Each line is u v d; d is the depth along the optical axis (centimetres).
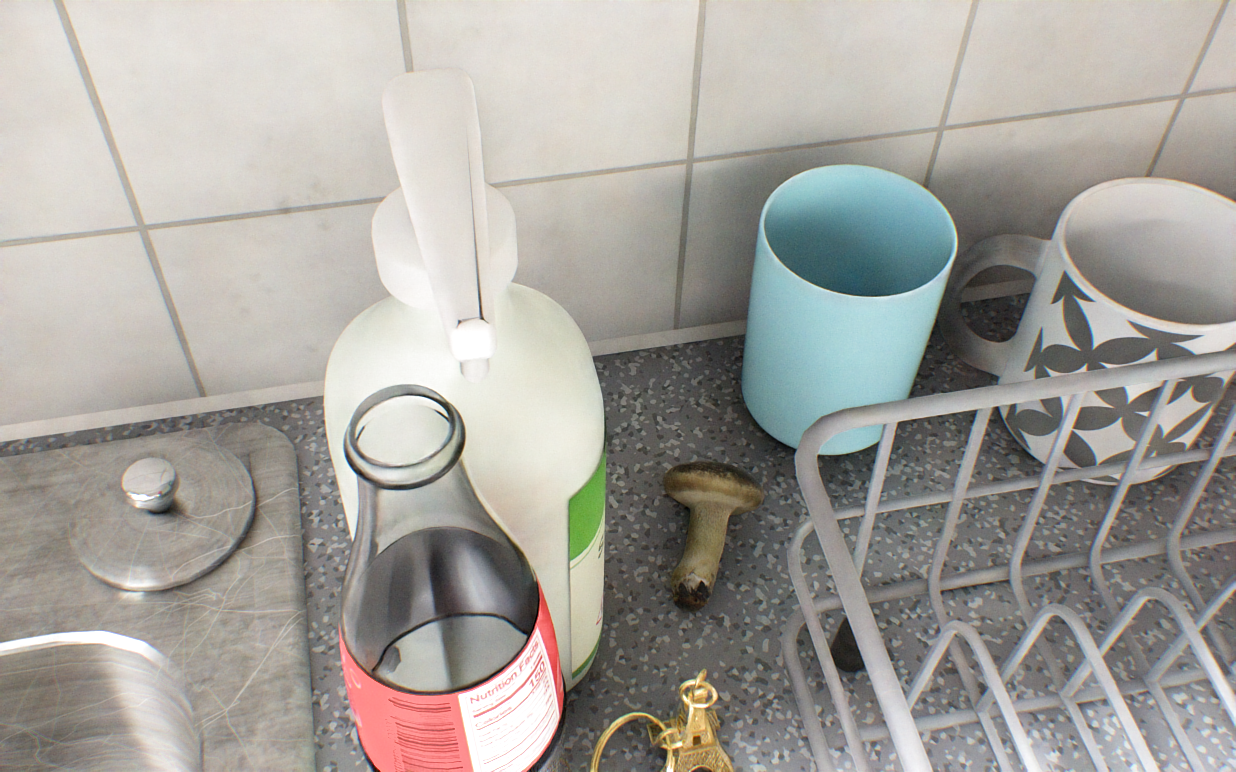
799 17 45.3
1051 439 51.4
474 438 34.6
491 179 47.9
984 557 50.0
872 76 48.0
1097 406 48.8
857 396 48.4
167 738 51.3
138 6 39.9
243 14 40.8
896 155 51.3
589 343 56.0
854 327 45.4
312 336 52.3
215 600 47.9
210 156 44.6
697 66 45.9
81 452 51.9
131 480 48.0
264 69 42.5
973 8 46.6
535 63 44.4
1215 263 50.6
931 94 49.2
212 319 50.5
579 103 46.1
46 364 50.5
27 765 52.0
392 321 35.1
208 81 42.4
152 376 52.2
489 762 33.8
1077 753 45.1
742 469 49.3
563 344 36.8
